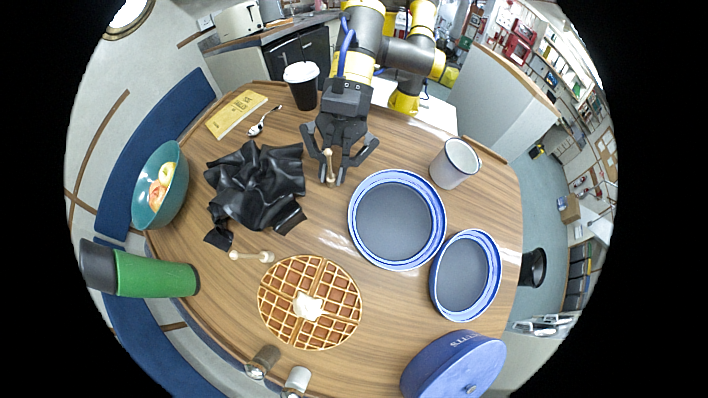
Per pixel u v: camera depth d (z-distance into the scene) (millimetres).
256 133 380
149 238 219
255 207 251
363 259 241
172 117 524
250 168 292
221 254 236
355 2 128
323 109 143
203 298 184
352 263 239
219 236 240
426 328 170
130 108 260
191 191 301
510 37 807
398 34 1540
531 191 1018
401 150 346
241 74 613
